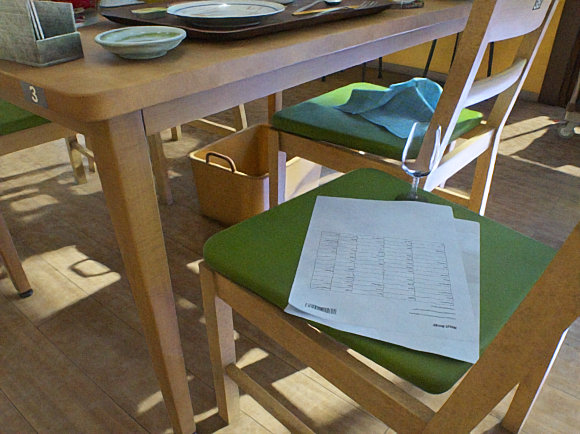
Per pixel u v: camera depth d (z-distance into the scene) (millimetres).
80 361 1016
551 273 291
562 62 2347
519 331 327
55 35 515
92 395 942
